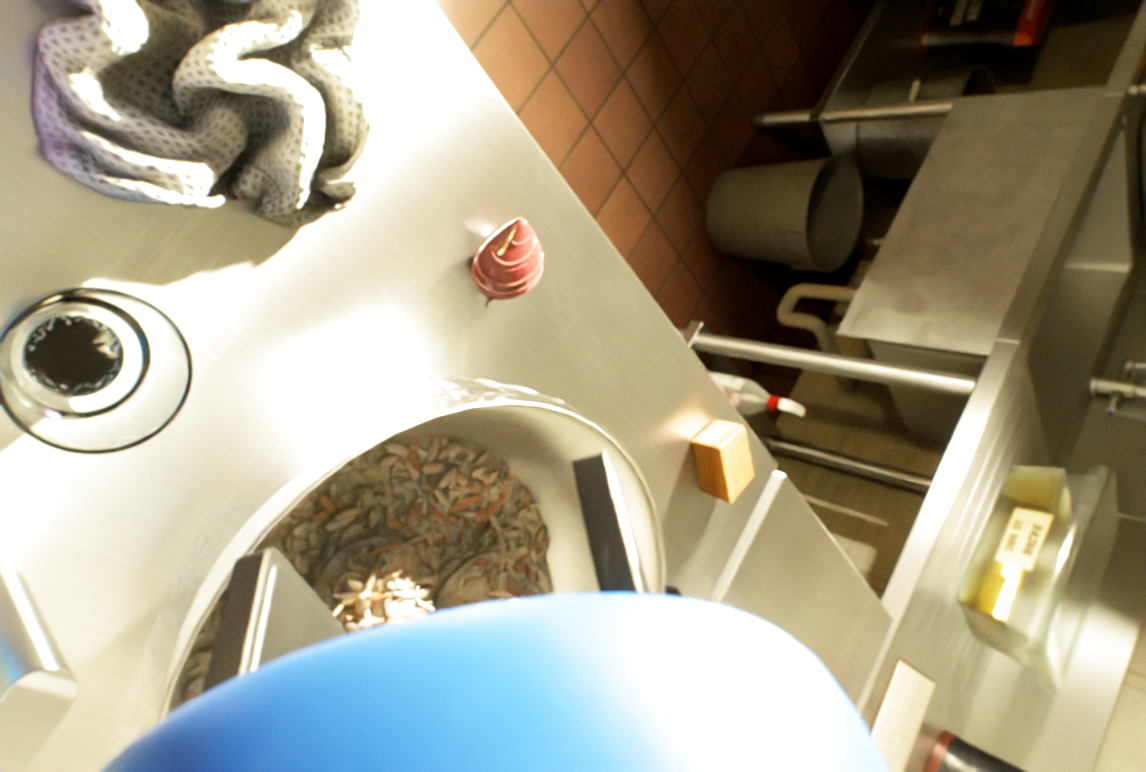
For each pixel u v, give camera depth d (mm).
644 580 80
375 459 404
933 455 1925
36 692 256
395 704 50
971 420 1257
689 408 654
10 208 303
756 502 767
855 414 2109
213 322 366
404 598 380
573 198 513
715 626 59
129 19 287
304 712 51
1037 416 1464
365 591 368
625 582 71
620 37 1704
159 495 364
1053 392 1718
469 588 433
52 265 317
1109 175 1602
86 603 351
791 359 1584
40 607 338
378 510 405
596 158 1725
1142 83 1497
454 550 447
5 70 294
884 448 2007
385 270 425
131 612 365
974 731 1543
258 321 381
